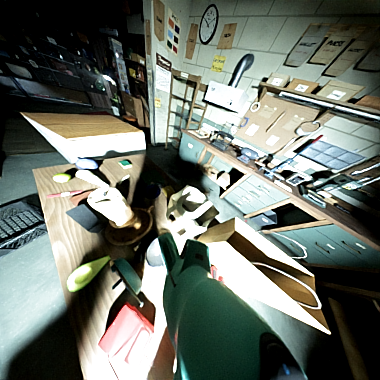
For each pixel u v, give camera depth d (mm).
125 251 381
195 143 1575
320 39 802
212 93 1306
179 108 2102
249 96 1275
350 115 816
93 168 591
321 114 963
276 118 1190
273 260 319
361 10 685
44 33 1989
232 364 60
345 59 774
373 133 855
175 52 1474
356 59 748
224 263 334
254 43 1054
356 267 950
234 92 1148
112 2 1850
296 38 887
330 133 999
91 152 892
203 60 1426
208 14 1169
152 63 1400
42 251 736
